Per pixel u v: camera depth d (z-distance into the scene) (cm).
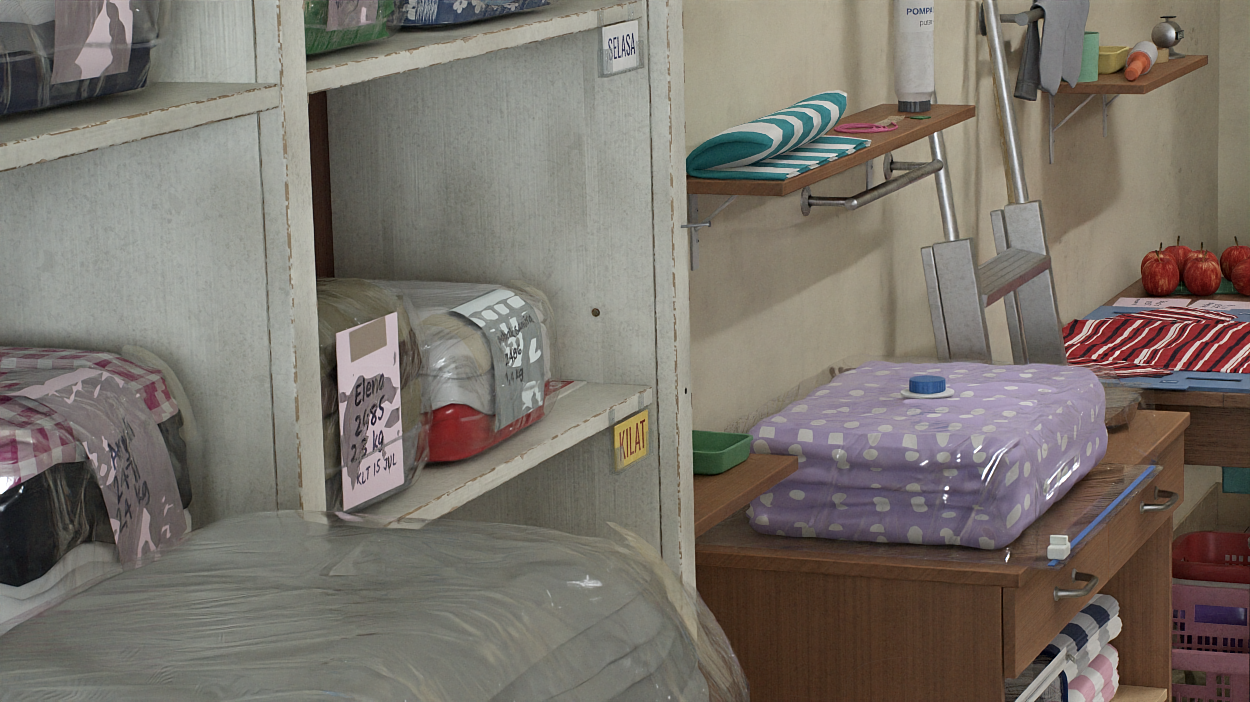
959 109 478.9
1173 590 603.4
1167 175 684.8
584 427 290.0
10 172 237.6
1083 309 619.0
